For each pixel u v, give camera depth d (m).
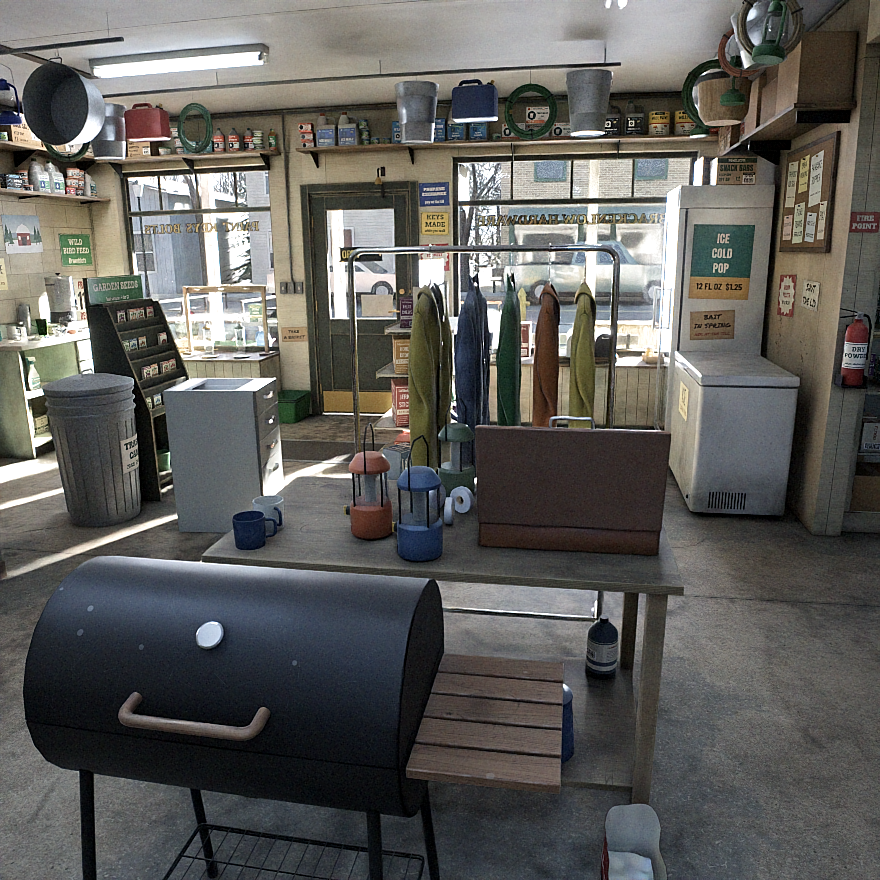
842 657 2.754
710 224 4.860
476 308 2.485
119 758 1.184
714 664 2.734
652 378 6.010
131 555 3.806
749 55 3.263
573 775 1.907
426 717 1.234
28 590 3.403
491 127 6.177
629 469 1.727
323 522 2.082
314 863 1.849
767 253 4.846
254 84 5.014
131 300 4.700
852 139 3.493
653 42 4.444
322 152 6.421
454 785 2.129
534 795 2.083
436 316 2.548
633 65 5.014
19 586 3.445
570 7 3.796
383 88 5.689
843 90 3.475
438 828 1.965
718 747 2.268
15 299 6.091
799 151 4.274
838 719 2.384
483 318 2.645
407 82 4.712
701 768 2.176
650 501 1.753
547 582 1.711
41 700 1.179
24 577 3.543
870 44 3.315
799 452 4.229
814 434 3.977
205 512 4.091
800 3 3.675
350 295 2.634
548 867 1.829
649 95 5.882
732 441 4.083
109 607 1.219
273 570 1.311
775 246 4.847
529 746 1.147
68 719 1.174
